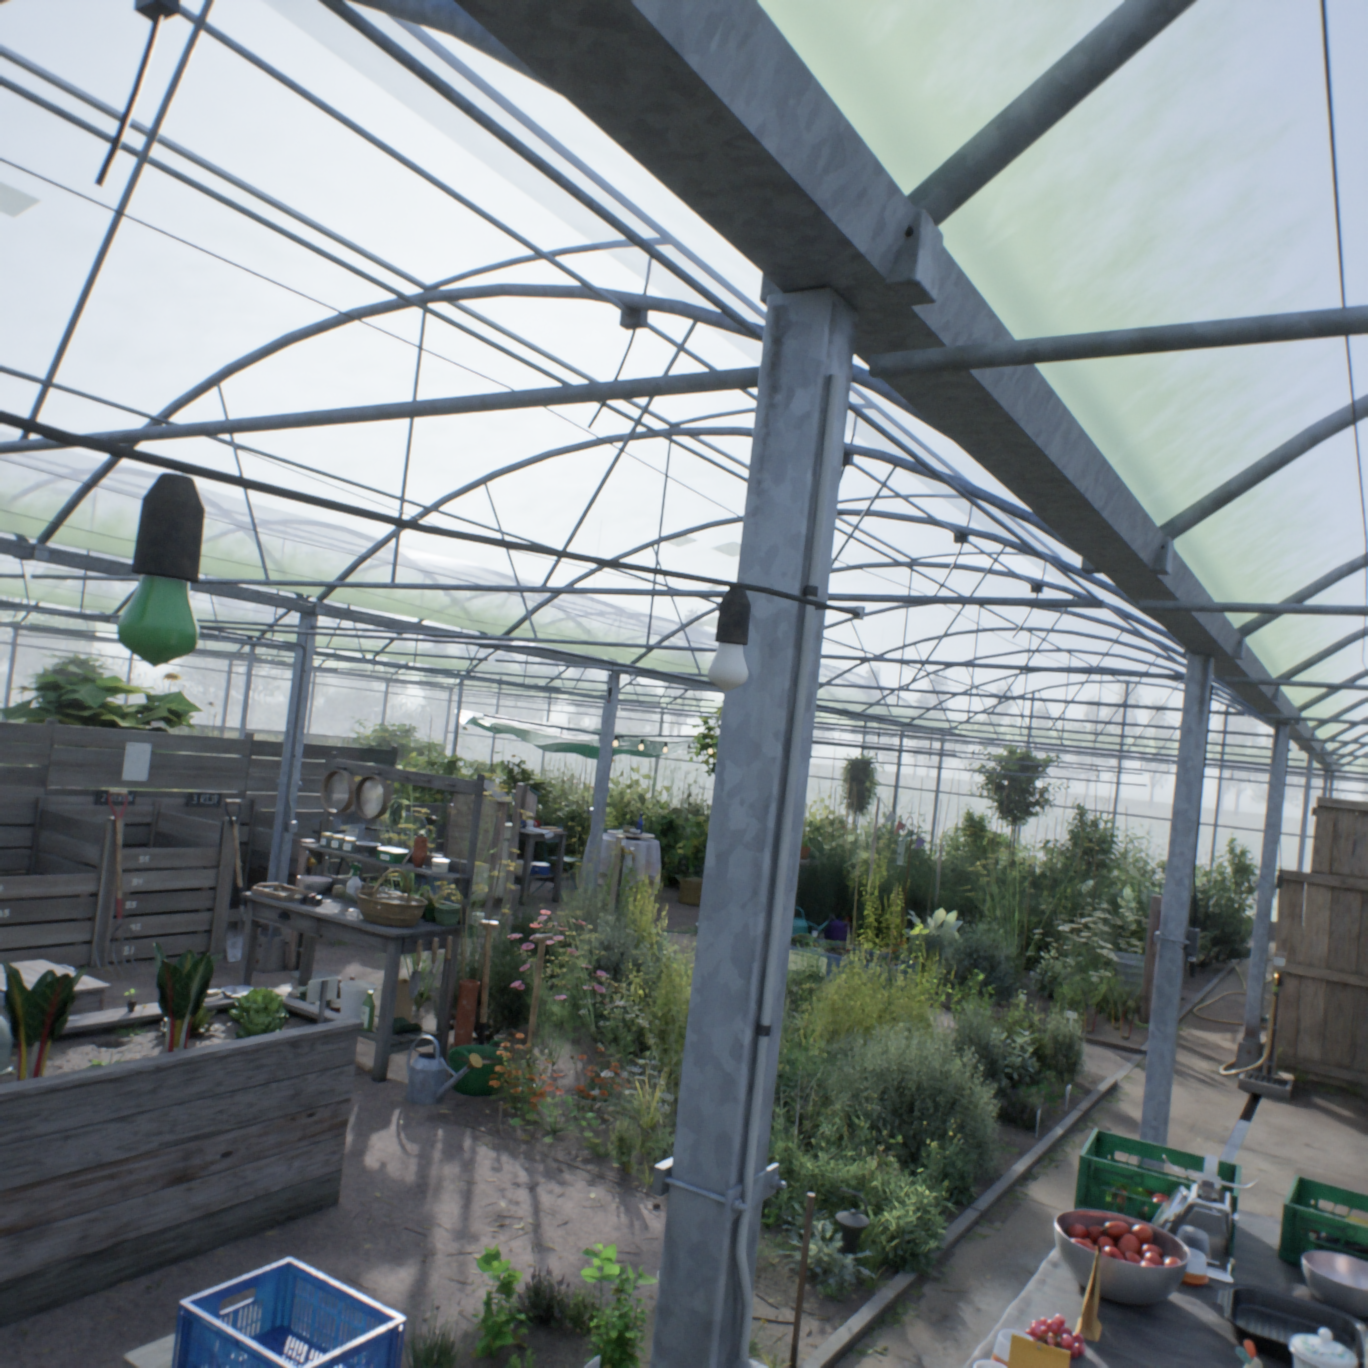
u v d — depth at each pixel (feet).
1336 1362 7.338
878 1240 14.202
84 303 8.592
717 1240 4.865
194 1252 12.737
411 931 19.645
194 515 2.134
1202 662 16.044
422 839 21.103
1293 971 26.953
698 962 5.029
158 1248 12.345
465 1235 14.024
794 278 4.937
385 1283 12.631
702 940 5.027
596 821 37.677
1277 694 21.339
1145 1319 8.322
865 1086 18.203
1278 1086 25.194
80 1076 11.423
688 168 4.094
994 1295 14.013
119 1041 13.201
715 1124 4.916
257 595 25.158
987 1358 7.510
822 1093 19.058
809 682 5.083
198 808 30.346
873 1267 14.376
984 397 6.210
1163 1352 7.859
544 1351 11.513
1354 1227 9.398
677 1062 20.824
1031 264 5.840
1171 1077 15.952
